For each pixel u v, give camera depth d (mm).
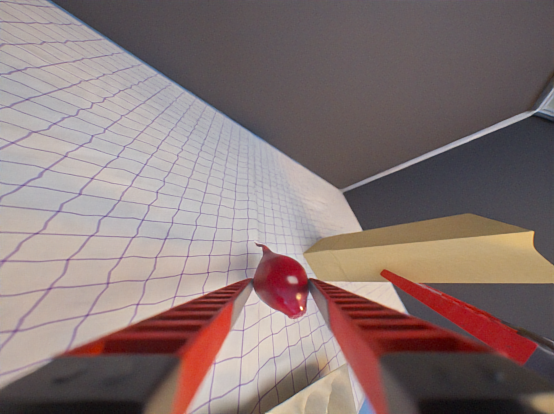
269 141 502
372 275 220
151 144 198
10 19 166
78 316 95
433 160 626
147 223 148
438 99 414
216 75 320
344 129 482
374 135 517
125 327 55
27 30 172
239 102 376
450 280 167
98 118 172
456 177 556
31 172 115
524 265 139
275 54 296
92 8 228
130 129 191
